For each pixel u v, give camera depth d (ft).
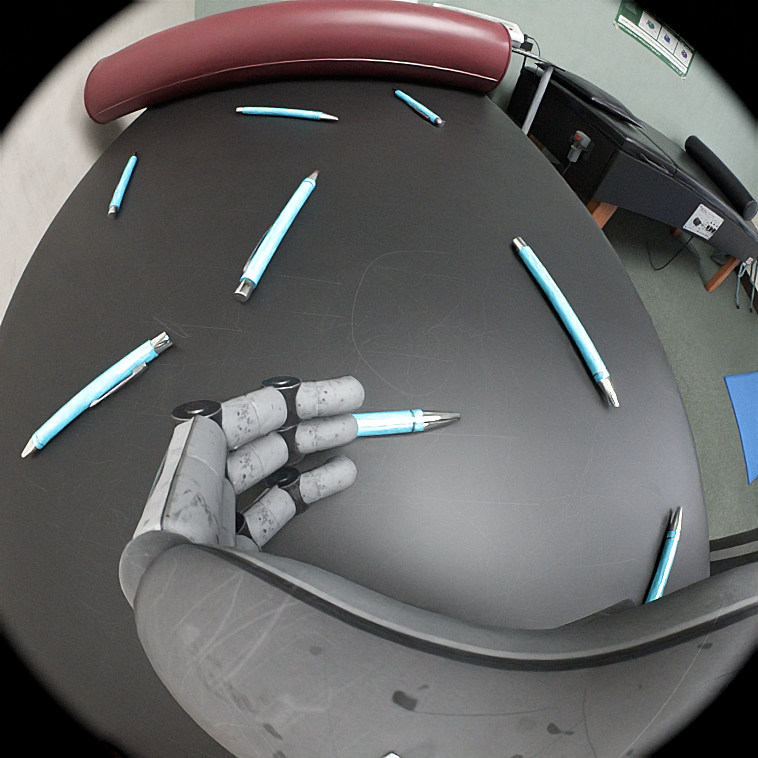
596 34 1.965
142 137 0.924
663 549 0.488
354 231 0.721
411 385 0.586
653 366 0.688
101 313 0.568
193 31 0.717
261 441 0.374
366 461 0.525
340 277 0.662
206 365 0.554
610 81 2.755
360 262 0.684
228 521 0.259
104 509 0.422
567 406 0.607
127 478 0.453
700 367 3.789
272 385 0.360
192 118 0.986
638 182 2.320
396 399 0.572
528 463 0.552
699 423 3.343
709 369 3.827
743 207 2.412
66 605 0.316
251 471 0.350
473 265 0.722
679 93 2.334
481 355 0.627
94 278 0.604
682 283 4.646
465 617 0.438
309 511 0.484
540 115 2.802
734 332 4.551
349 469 0.432
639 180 2.293
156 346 0.525
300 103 1.051
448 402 0.581
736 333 4.566
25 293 0.563
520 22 2.161
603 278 0.789
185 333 0.574
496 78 1.180
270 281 0.640
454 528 0.497
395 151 0.904
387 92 1.187
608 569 0.480
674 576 0.470
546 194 0.930
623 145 1.929
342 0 0.803
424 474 0.527
